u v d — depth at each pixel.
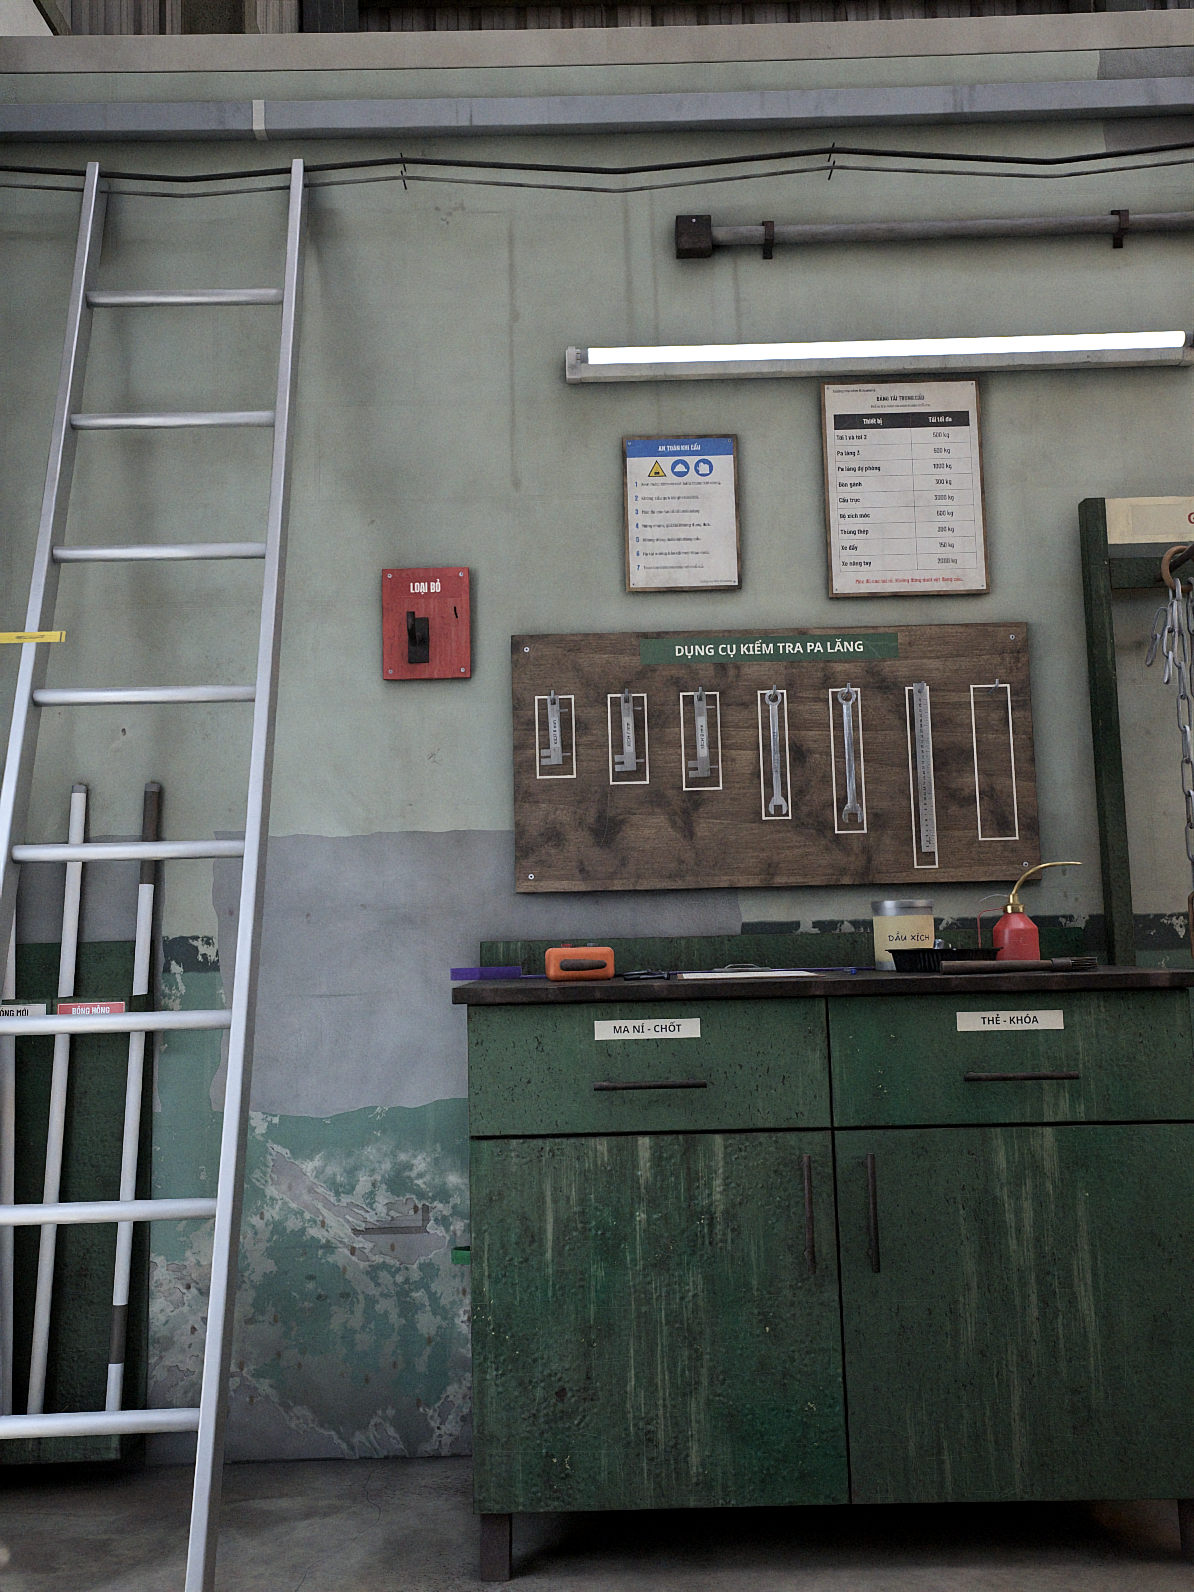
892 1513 2.222
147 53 2.803
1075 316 2.748
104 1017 2.114
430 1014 2.594
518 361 2.735
